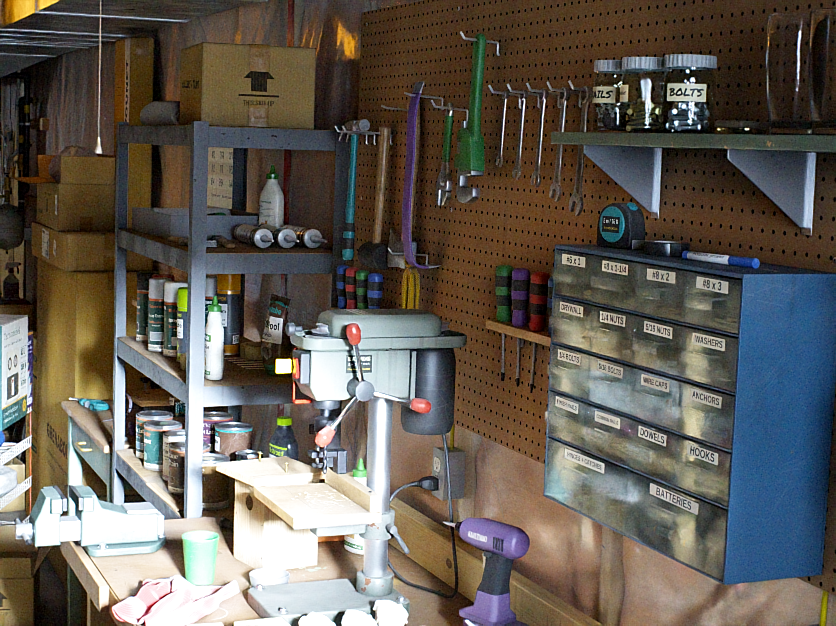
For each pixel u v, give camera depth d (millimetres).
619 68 2231
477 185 2912
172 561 3109
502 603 2629
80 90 7176
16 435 8367
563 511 2724
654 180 2302
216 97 3538
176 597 2752
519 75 2738
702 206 2192
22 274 8930
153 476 4058
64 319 5725
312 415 3974
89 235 5499
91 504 3110
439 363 2803
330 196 3827
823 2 1925
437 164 3091
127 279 5554
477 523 2646
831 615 1989
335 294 3635
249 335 4536
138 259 5583
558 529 2744
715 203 2161
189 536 2987
